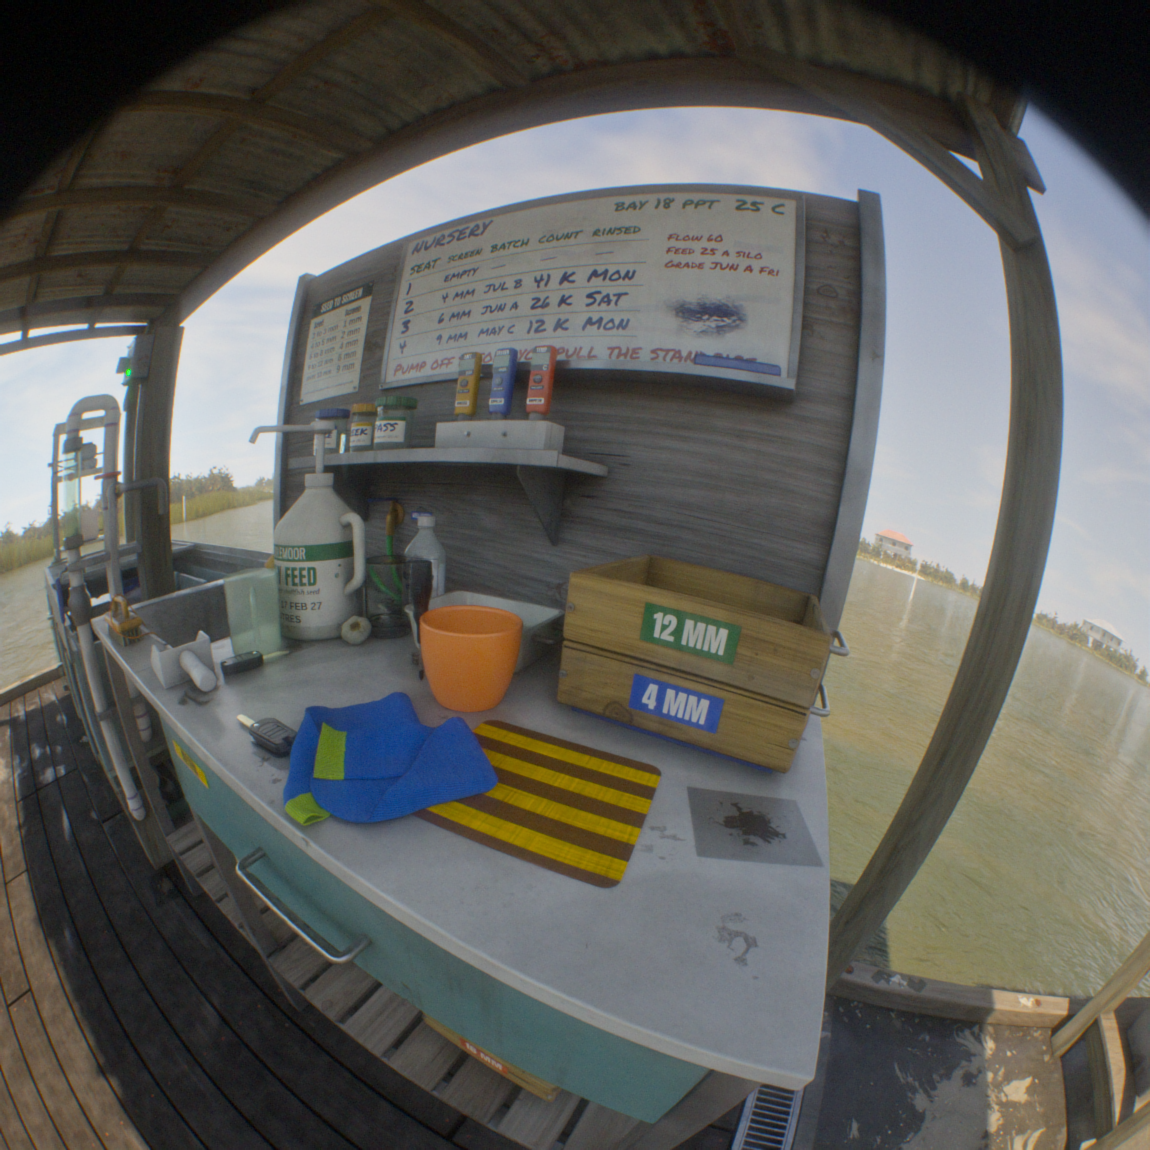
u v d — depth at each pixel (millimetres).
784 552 642
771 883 335
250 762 383
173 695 463
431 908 283
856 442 518
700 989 246
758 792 452
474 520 852
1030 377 372
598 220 523
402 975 352
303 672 573
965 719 637
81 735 1538
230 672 532
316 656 626
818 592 638
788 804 436
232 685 512
